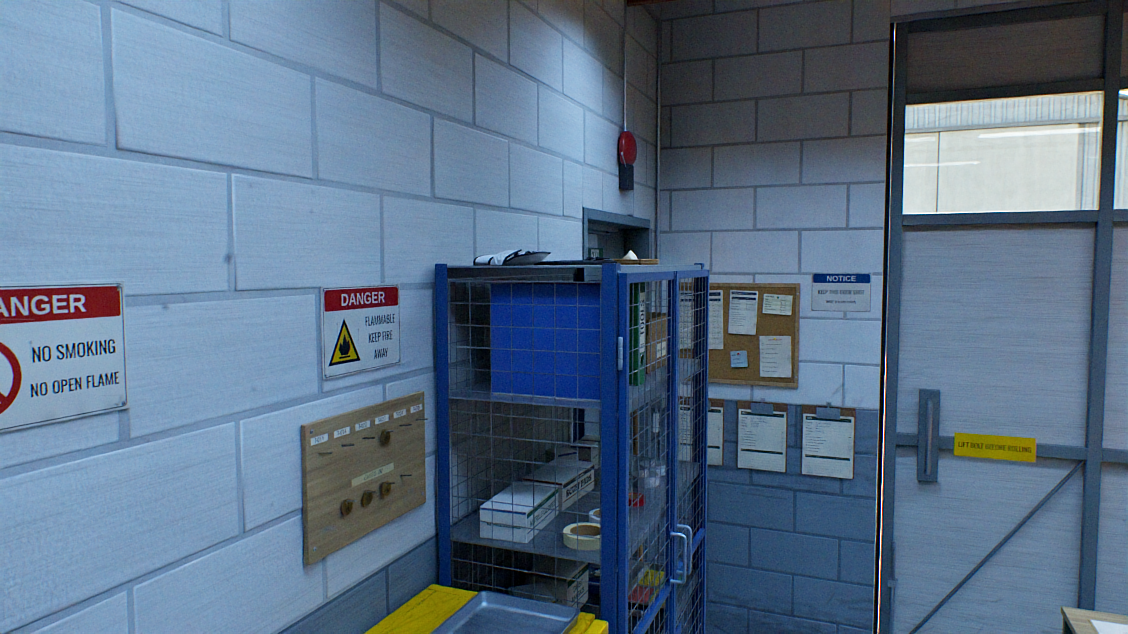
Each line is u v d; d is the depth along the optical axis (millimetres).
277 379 1303
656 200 3528
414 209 1680
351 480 1472
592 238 2971
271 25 1269
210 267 1164
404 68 1629
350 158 1469
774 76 3376
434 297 1768
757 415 3484
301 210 1346
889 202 3229
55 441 948
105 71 999
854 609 3390
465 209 1891
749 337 3478
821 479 3408
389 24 1576
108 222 1007
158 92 1072
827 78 3291
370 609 1565
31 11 909
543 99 2319
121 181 1023
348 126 1461
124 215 1028
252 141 1236
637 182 3269
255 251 1247
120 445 1032
